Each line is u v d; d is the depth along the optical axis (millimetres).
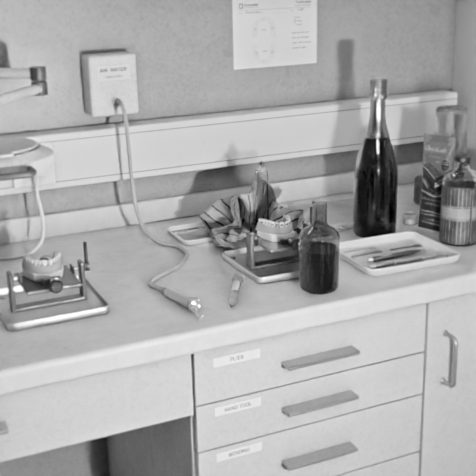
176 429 1523
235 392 1441
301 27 1966
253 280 1556
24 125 1765
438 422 1656
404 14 2070
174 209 1943
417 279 1548
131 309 1448
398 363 1574
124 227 1900
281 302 1460
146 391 1370
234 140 1906
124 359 1314
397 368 1576
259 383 1457
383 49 2072
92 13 1762
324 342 1491
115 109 1774
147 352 1327
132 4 1791
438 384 1630
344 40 2021
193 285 1548
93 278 1596
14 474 1951
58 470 1995
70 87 1783
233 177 1996
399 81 2115
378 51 2068
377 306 1491
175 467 1563
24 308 1444
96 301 1478
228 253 1686
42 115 1775
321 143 2001
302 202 2057
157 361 1364
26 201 1809
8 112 1745
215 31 1883
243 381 1442
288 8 1940
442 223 1726
